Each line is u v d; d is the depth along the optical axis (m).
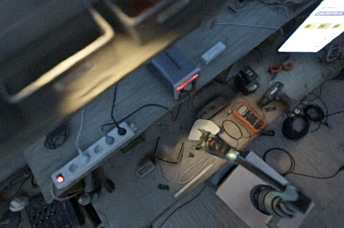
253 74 0.985
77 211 0.953
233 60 0.833
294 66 1.115
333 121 1.755
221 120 1.055
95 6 0.561
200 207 1.635
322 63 1.099
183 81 0.661
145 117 0.788
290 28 1.151
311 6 1.235
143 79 0.845
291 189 0.596
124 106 0.813
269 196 0.932
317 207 1.556
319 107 1.796
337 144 1.691
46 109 0.469
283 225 1.023
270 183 0.621
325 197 1.572
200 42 0.878
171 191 0.965
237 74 1.133
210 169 0.980
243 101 1.077
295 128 1.767
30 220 0.939
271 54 1.154
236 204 1.076
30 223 0.933
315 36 0.901
